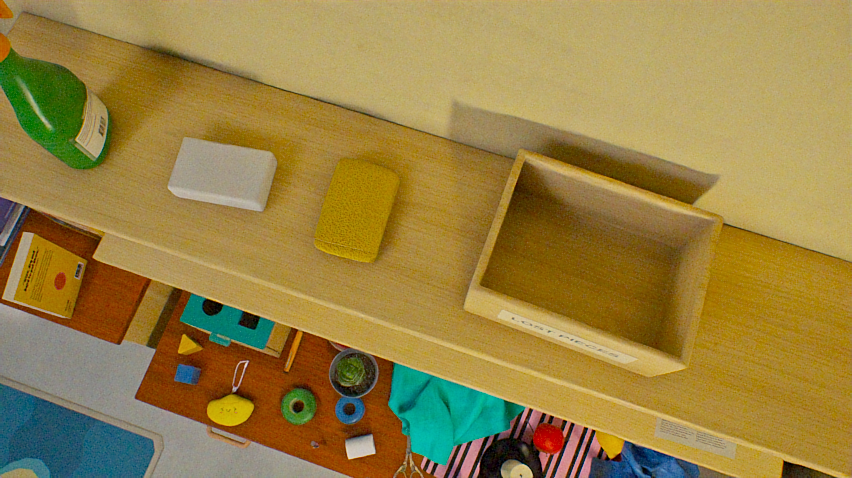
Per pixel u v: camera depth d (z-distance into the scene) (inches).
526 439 51.84
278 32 22.87
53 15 27.73
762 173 21.16
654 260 24.61
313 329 38.09
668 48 16.99
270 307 38.48
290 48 23.67
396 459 51.40
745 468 35.82
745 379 23.44
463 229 25.19
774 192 22.02
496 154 26.26
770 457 36.02
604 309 23.98
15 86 21.18
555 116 22.08
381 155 26.17
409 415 50.26
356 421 51.52
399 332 38.08
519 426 52.15
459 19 18.77
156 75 27.26
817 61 15.65
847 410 23.12
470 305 22.92
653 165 23.02
